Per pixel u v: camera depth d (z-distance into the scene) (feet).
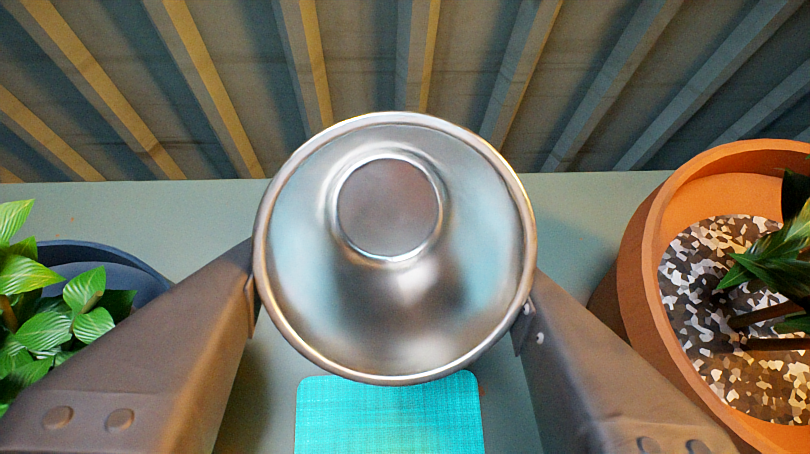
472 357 0.461
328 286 0.561
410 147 0.587
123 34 1.173
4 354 0.702
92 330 0.598
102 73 1.285
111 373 0.314
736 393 0.836
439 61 1.308
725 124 1.660
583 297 1.271
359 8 1.133
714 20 1.223
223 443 1.098
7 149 1.597
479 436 1.120
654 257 0.786
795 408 0.833
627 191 1.403
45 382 0.304
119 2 1.089
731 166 0.934
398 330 0.534
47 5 1.080
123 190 1.334
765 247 0.720
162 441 0.284
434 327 0.523
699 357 0.855
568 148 1.682
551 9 1.114
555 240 1.333
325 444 1.099
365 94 1.420
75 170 1.667
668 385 0.370
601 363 0.381
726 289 0.896
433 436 1.116
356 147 0.531
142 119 1.481
